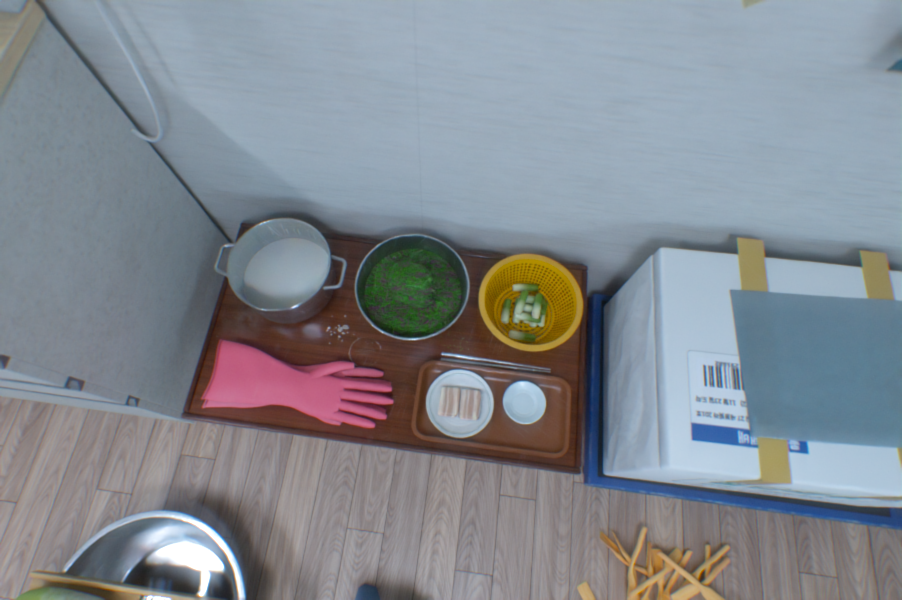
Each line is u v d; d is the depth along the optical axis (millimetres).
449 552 1204
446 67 694
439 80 718
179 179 1072
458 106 761
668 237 1027
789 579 1193
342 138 869
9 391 1063
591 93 703
